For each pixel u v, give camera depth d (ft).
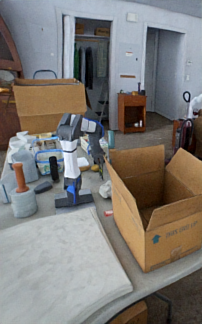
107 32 13.438
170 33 16.986
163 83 18.682
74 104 6.559
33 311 2.018
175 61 16.911
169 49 17.352
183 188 3.270
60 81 7.660
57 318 1.955
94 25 13.483
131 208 2.478
